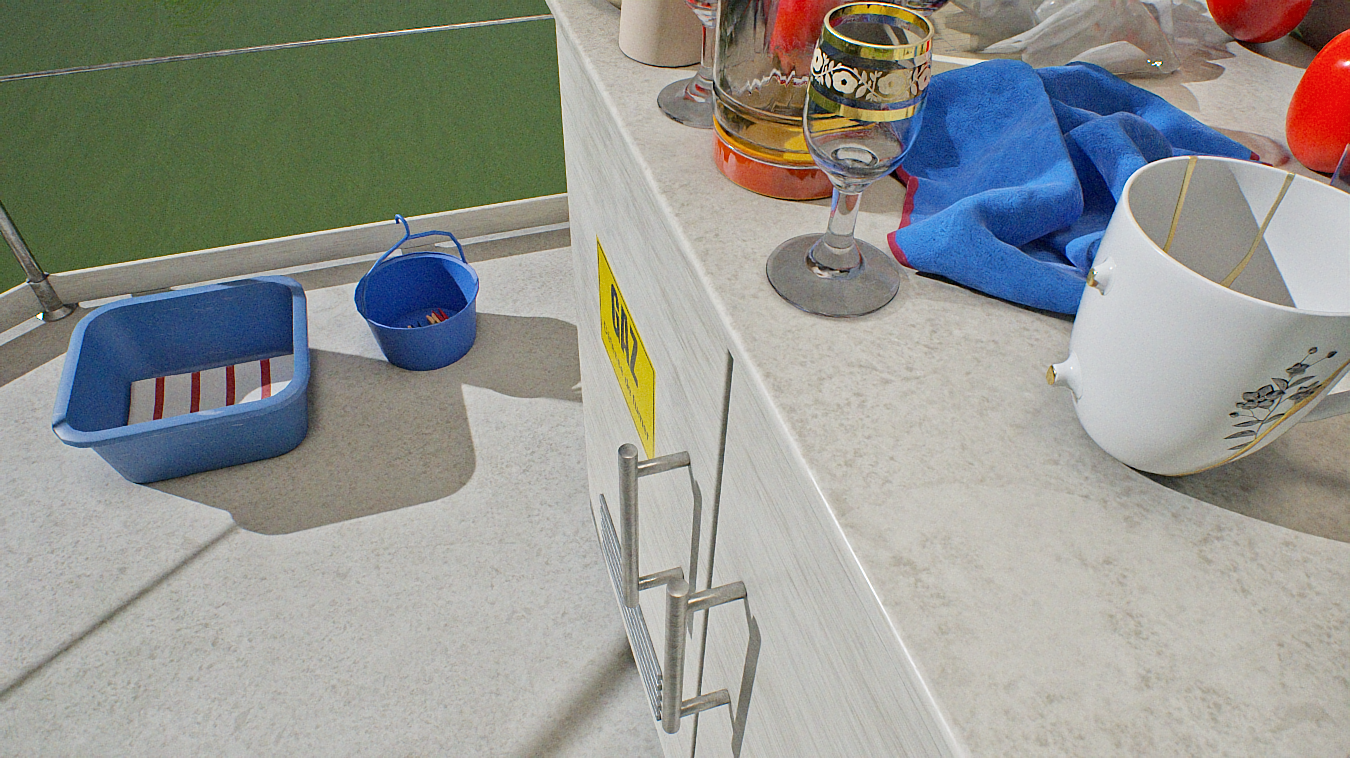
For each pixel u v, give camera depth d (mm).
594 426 923
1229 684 257
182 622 1071
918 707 260
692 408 507
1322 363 247
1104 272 273
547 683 1029
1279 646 267
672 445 578
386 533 1171
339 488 1221
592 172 654
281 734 978
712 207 425
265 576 1120
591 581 1127
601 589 1119
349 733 981
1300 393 257
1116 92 450
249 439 1210
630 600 627
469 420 1316
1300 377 251
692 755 760
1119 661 262
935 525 296
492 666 1042
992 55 551
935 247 376
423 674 1032
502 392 1359
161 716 988
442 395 1351
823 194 430
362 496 1213
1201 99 518
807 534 364
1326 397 292
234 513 1187
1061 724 248
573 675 1036
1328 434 329
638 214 539
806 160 415
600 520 1037
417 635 1068
